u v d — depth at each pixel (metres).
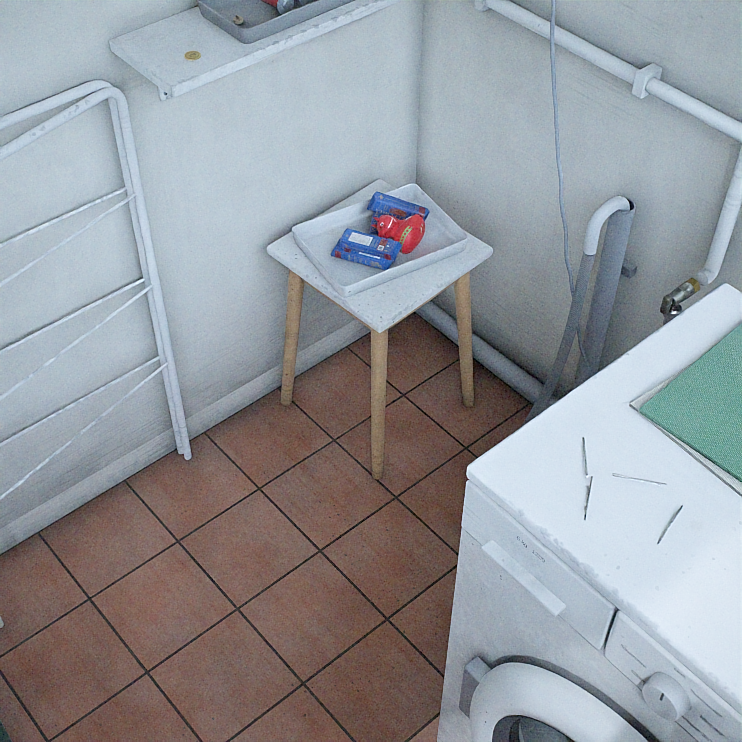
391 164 2.237
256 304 2.201
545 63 1.855
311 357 2.440
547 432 1.231
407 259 2.031
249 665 1.952
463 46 1.997
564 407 1.257
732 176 1.622
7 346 1.821
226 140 1.889
